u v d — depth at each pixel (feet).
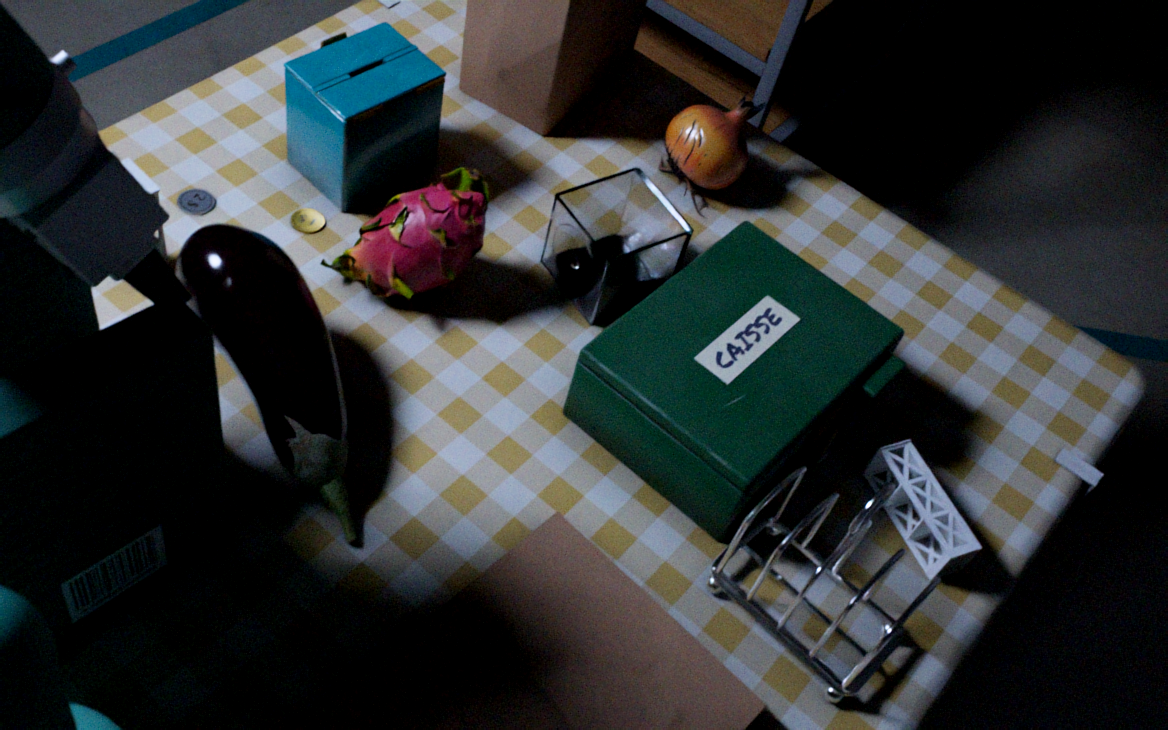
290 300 2.610
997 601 2.768
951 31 8.502
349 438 2.752
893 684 2.593
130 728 2.285
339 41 3.098
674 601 2.628
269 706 2.348
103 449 2.011
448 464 2.751
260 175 3.218
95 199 1.876
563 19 3.180
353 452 2.731
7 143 1.752
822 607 2.680
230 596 2.473
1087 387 3.225
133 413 2.002
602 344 2.711
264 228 3.105
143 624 2.410
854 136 7.646
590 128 3.556
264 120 3.350
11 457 1.861
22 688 1.450
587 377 2.732
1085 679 5.496
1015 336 3.301
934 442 3.025
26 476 1.918
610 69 3.698
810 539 2.668
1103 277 7.185
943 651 2.663
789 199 3.503
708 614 2.622
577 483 2.776
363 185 3.158
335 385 2.622
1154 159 7.963
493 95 3.497
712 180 3.345
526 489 2.744
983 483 2.970
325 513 2.624
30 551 2.062
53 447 1.916
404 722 2.304
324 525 2.605
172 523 2.327
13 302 2.258
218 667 2.380
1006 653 5.509
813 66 6.616
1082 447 3.093
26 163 1.783
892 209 7.273
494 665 2.402
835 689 2.508
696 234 3.352
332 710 2.297
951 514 2.754
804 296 2.908
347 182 3.100
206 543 2.476
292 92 3.050
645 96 3.688
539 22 3.230
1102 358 3.301
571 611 2.502
